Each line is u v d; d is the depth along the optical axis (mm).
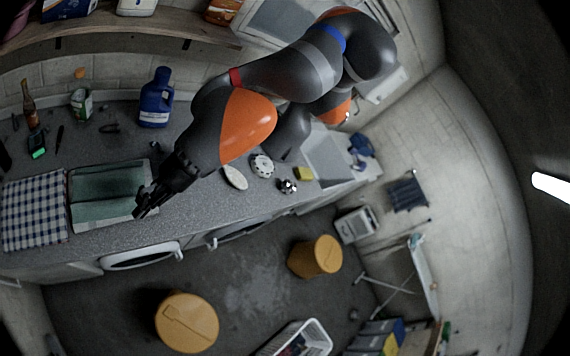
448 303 1495
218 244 1469
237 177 744
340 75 363
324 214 2434
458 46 829
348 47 380
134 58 483
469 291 1307
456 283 1458
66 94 369
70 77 338
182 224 561
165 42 504
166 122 659
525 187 768
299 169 1001
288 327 1354
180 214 572
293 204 903
